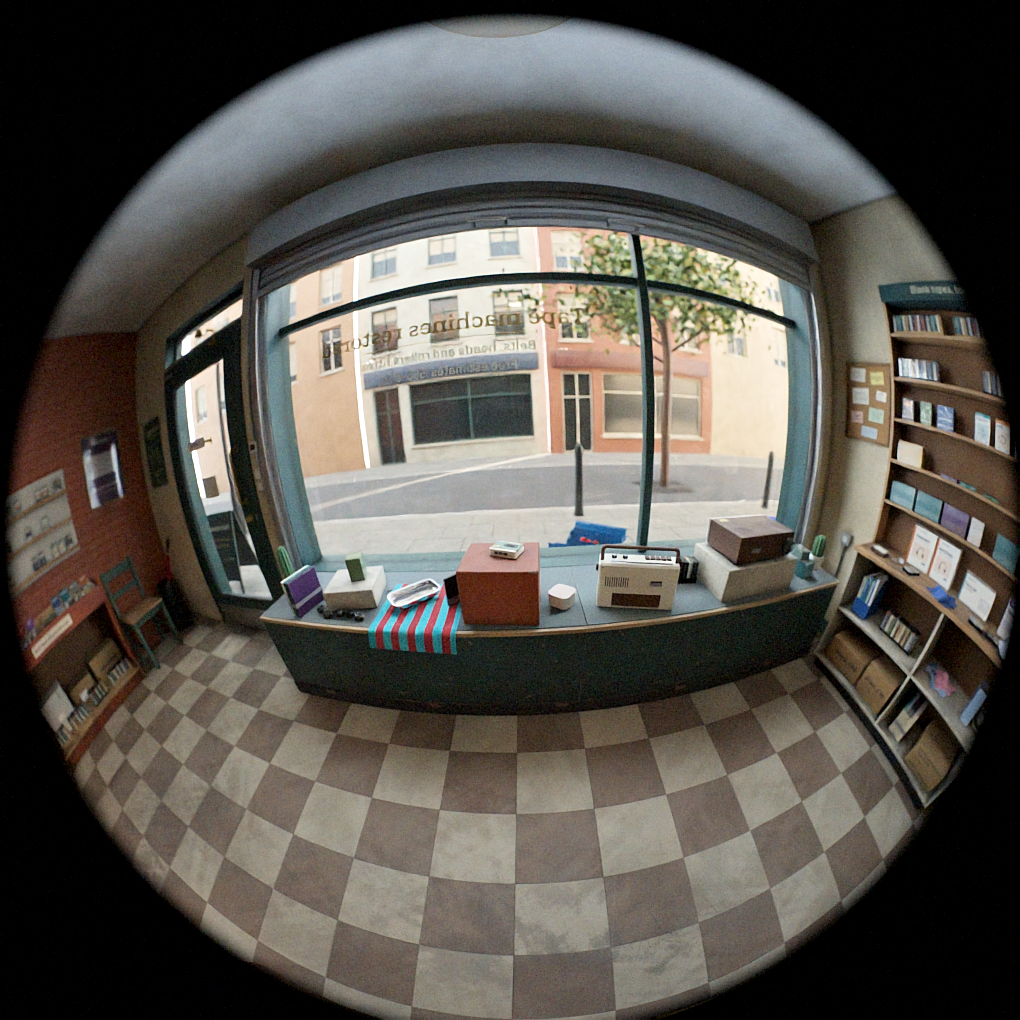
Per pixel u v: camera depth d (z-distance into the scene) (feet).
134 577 4.059
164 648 4.535
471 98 1.290
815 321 3.197
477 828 2.593
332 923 0.933
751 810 2.021
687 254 8.637
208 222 1.714
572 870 1.978
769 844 1.428
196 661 4.535
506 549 3.910
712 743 3.249
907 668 1.535
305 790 2.696
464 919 1.388
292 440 5.020
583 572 5.004
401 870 1.919
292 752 3.256
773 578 3.674
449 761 3.570
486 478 21.521
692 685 4.183
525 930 1.262
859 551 2.955
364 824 2.444
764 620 3.767
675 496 15.210
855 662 2.803
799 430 4.453
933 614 1.477
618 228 2.980
